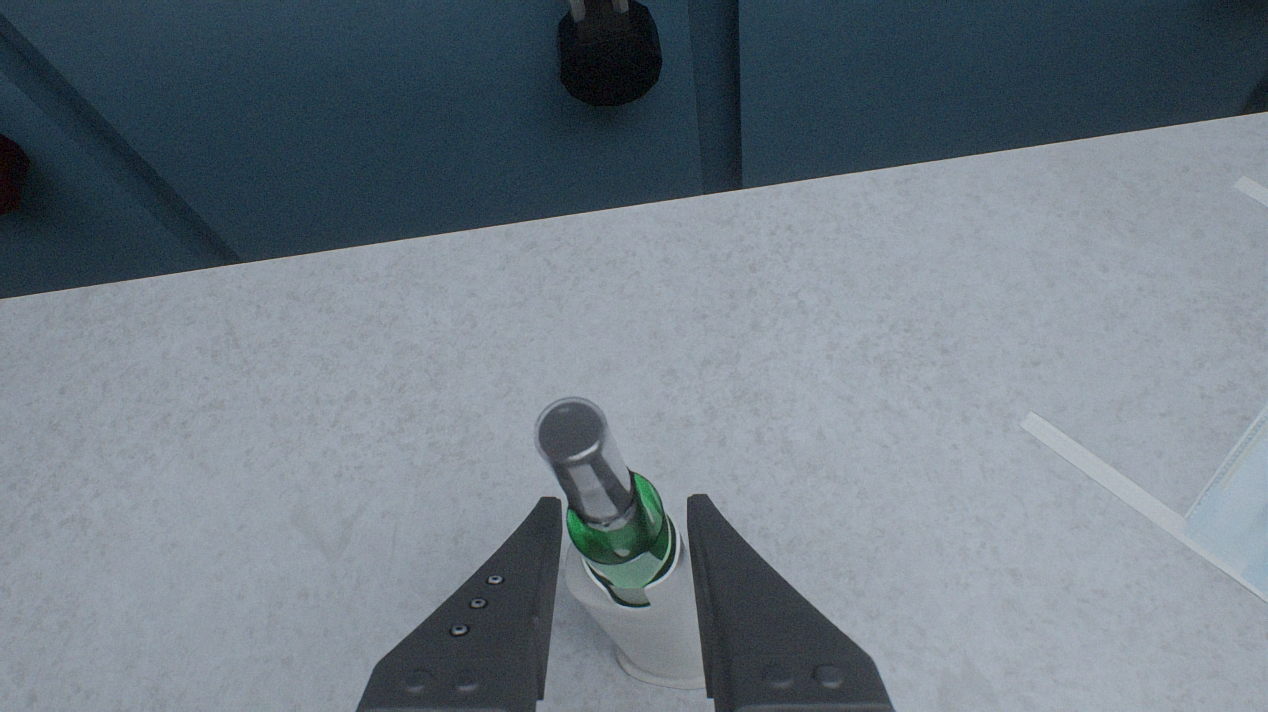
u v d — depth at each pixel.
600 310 0.381
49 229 0.521
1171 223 0.360
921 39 0.452
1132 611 0.300
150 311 0.416
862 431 0.341
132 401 0.395
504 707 0.129
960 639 0.304
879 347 0.355
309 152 0.483
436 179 0.514
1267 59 0.491
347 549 0.350
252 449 0.376
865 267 0.371
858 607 0.313
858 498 0.330
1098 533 0.312
